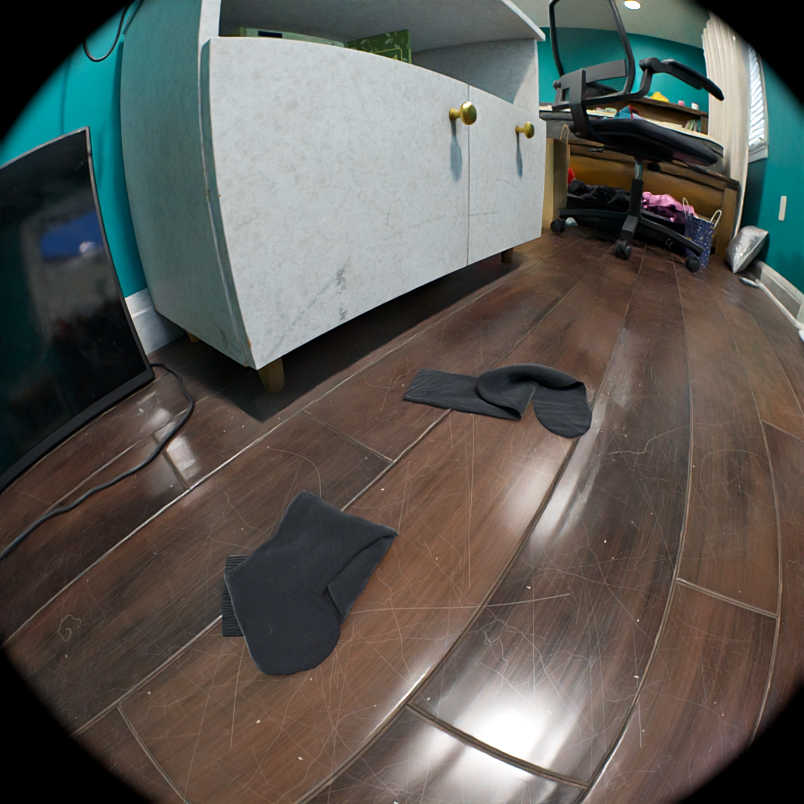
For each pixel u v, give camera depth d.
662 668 0.139
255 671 0.158
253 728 0.125
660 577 0.195
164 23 0.130
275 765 0.107
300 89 0.209
